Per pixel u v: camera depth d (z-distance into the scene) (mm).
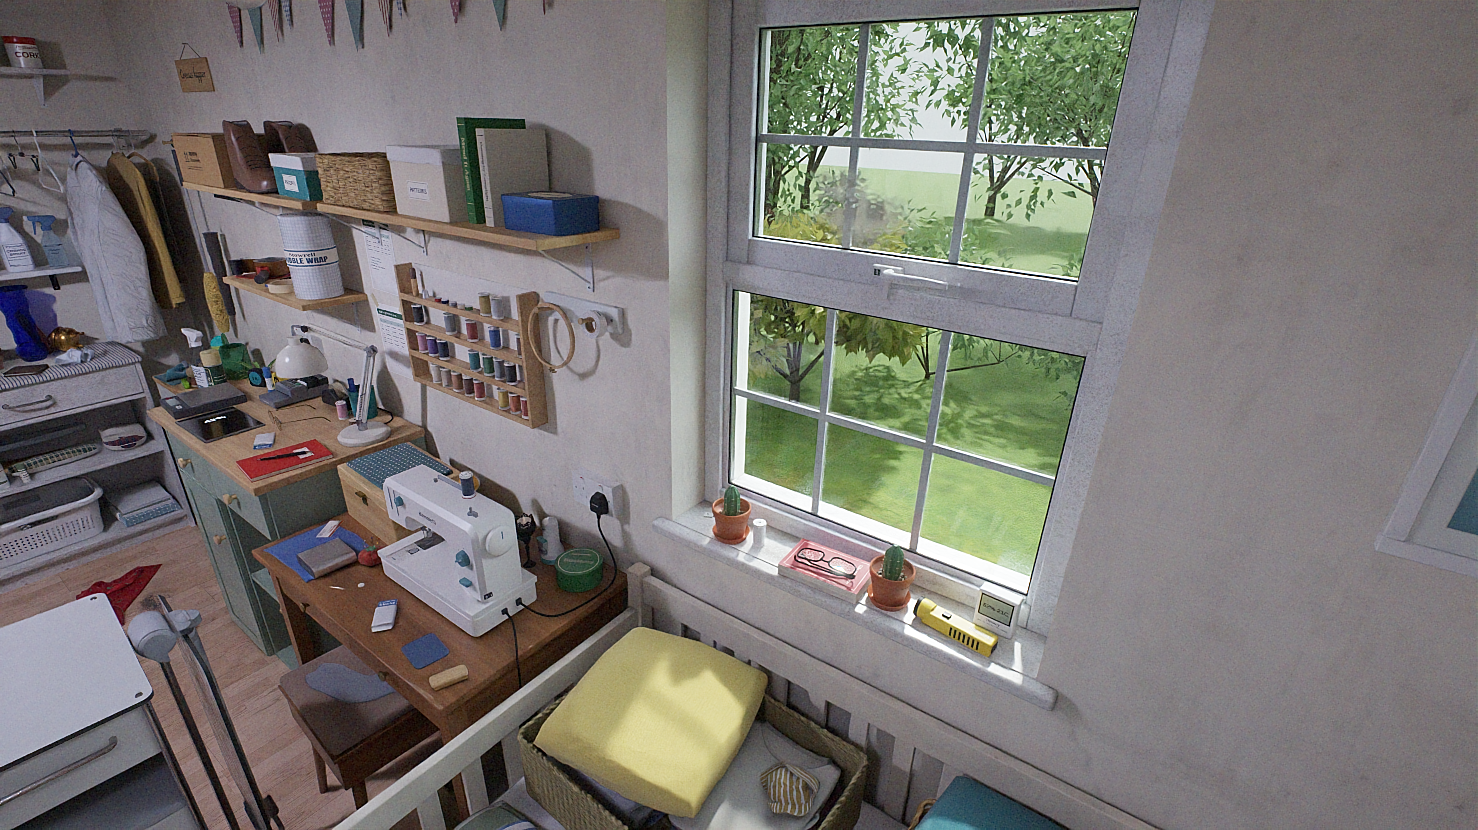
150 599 2668
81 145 2774
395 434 2101
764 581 1436
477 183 1389
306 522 1917
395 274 1890
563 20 1321
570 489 1811
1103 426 1085
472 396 1887
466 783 1356
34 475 2706
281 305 2565
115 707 1133
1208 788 1047
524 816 1325
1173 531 961
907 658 1318
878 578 1295
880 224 1235
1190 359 883
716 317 1485
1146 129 944
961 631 1233
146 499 3043
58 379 2628
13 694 1148
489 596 1501
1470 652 802
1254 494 887
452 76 1567
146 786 1286
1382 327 760
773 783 1254
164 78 2564
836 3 1140
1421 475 765
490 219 1379
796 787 1241
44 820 1212
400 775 1993
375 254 2026
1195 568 959
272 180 1838
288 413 2223
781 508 1571
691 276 1429
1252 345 838
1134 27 927
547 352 1682
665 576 1687
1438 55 669
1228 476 899
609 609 1735
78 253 2808
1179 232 846
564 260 1539
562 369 1668
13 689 1158
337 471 1955
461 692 1365
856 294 1269
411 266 1915
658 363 1465
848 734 1482
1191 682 1012
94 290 2782
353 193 1592
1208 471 911
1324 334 793
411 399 2181
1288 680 932
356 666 1797
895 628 1276
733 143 1343
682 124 1288
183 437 2039
